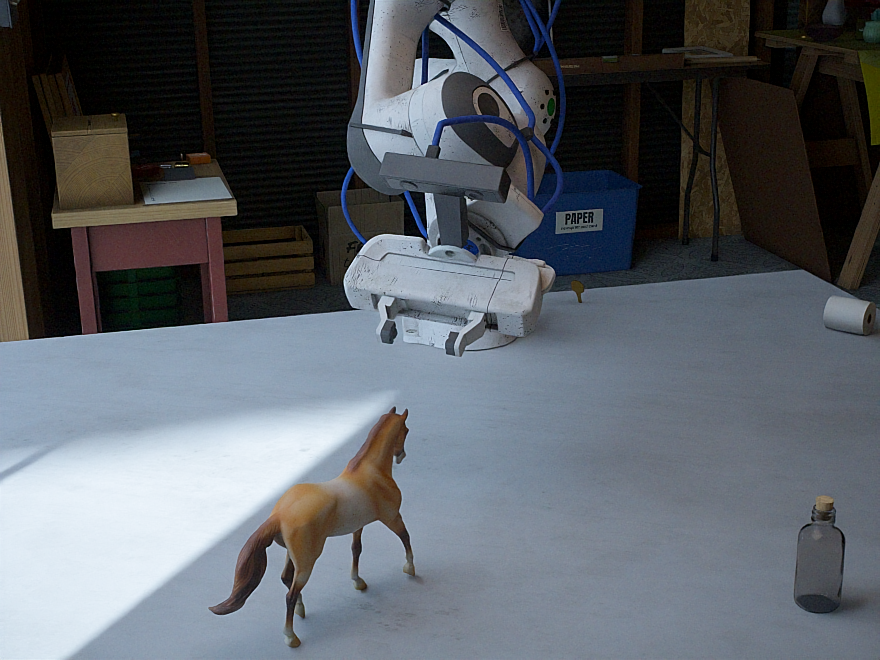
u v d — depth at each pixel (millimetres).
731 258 5454
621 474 1391
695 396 1604
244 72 5218
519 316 1239
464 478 1389
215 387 1665
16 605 1153
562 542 1246
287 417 1563
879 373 1669
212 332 1881
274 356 1776
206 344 1830
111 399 1632
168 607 1145
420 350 1788
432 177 1230
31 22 4872
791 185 5089
